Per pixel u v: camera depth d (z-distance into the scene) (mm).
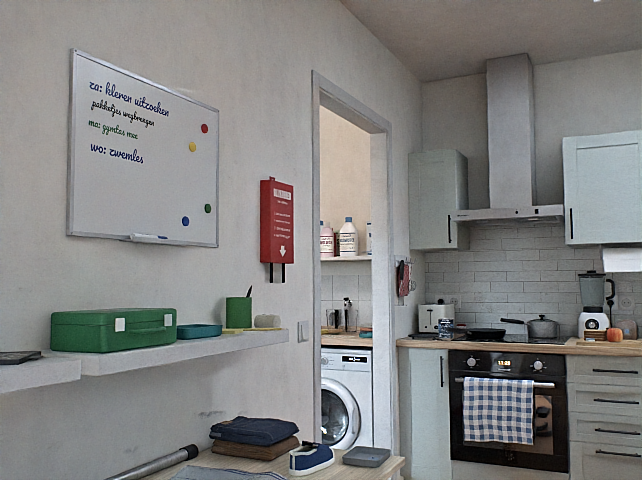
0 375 1052
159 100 1759
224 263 2034
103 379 1543
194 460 1776
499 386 3196
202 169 1930
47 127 1419
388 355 3436
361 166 4363
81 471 1471
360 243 4330
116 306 1592
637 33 3400
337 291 4380
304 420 2498
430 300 4083
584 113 3744
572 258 3719
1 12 1323
